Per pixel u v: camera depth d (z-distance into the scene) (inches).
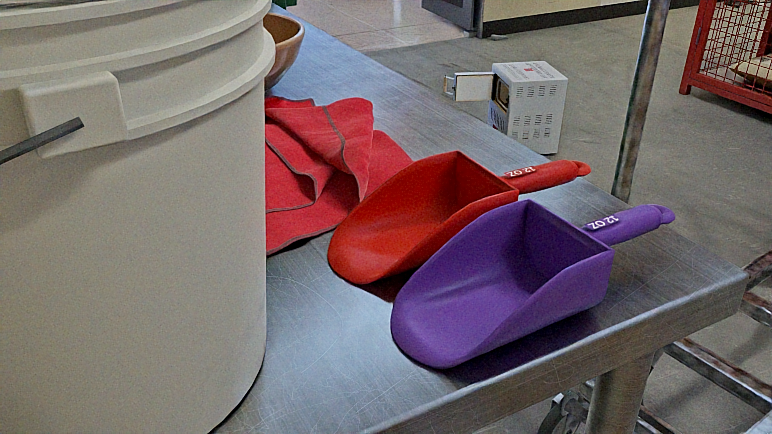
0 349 10.91
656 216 19.76
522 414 61.44
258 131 13.35
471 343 17.04
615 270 20.09
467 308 18.28
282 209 22.61
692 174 104.27
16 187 9.56
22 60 8.76
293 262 20.29
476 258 19.28
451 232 19.32
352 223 21.38
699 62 130.59
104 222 10.50
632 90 43.28
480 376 16.17
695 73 131.60
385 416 15.05
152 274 11.53
